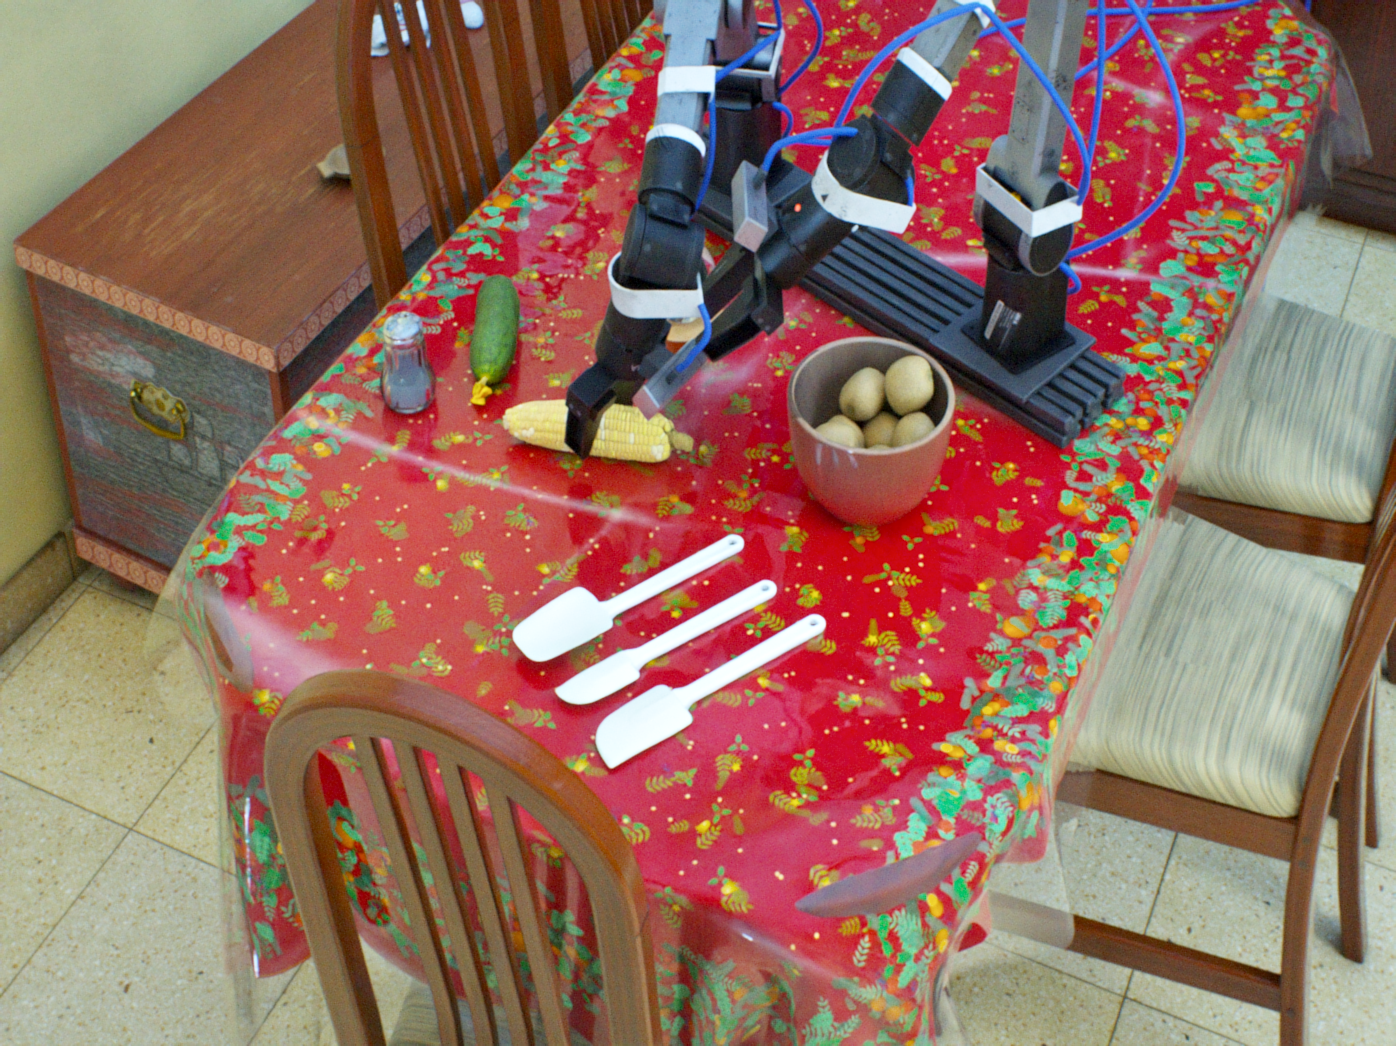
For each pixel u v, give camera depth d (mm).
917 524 2069
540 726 1878
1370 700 2494
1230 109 2621
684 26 2033
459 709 1490
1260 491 2602
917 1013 1784
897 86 1948
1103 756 2290
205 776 2931
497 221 2455
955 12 1913
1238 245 2408
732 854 1765
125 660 3096
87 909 2765
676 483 2116
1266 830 2271
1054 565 2021
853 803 1804
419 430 2179
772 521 2074
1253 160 2538
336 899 1735
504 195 2494
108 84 3034
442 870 1652
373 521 2077
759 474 2125
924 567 2024
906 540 2052
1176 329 2294
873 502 2004
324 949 1775
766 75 2312
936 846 1777
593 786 1826
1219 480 2611
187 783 2922
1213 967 2398
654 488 2111
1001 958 2697
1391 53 3655
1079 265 2382
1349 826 2587
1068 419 2130
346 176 2952
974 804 1802
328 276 2807
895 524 2069
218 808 1943
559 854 1780
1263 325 2526
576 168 2536
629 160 2548
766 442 2161
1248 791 2247
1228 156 2545
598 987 1842
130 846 2841
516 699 1902
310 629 1969
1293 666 2354
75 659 3098
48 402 3081
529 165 2540
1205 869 2800
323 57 3223
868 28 2775
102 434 2998
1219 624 2399
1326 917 2741
